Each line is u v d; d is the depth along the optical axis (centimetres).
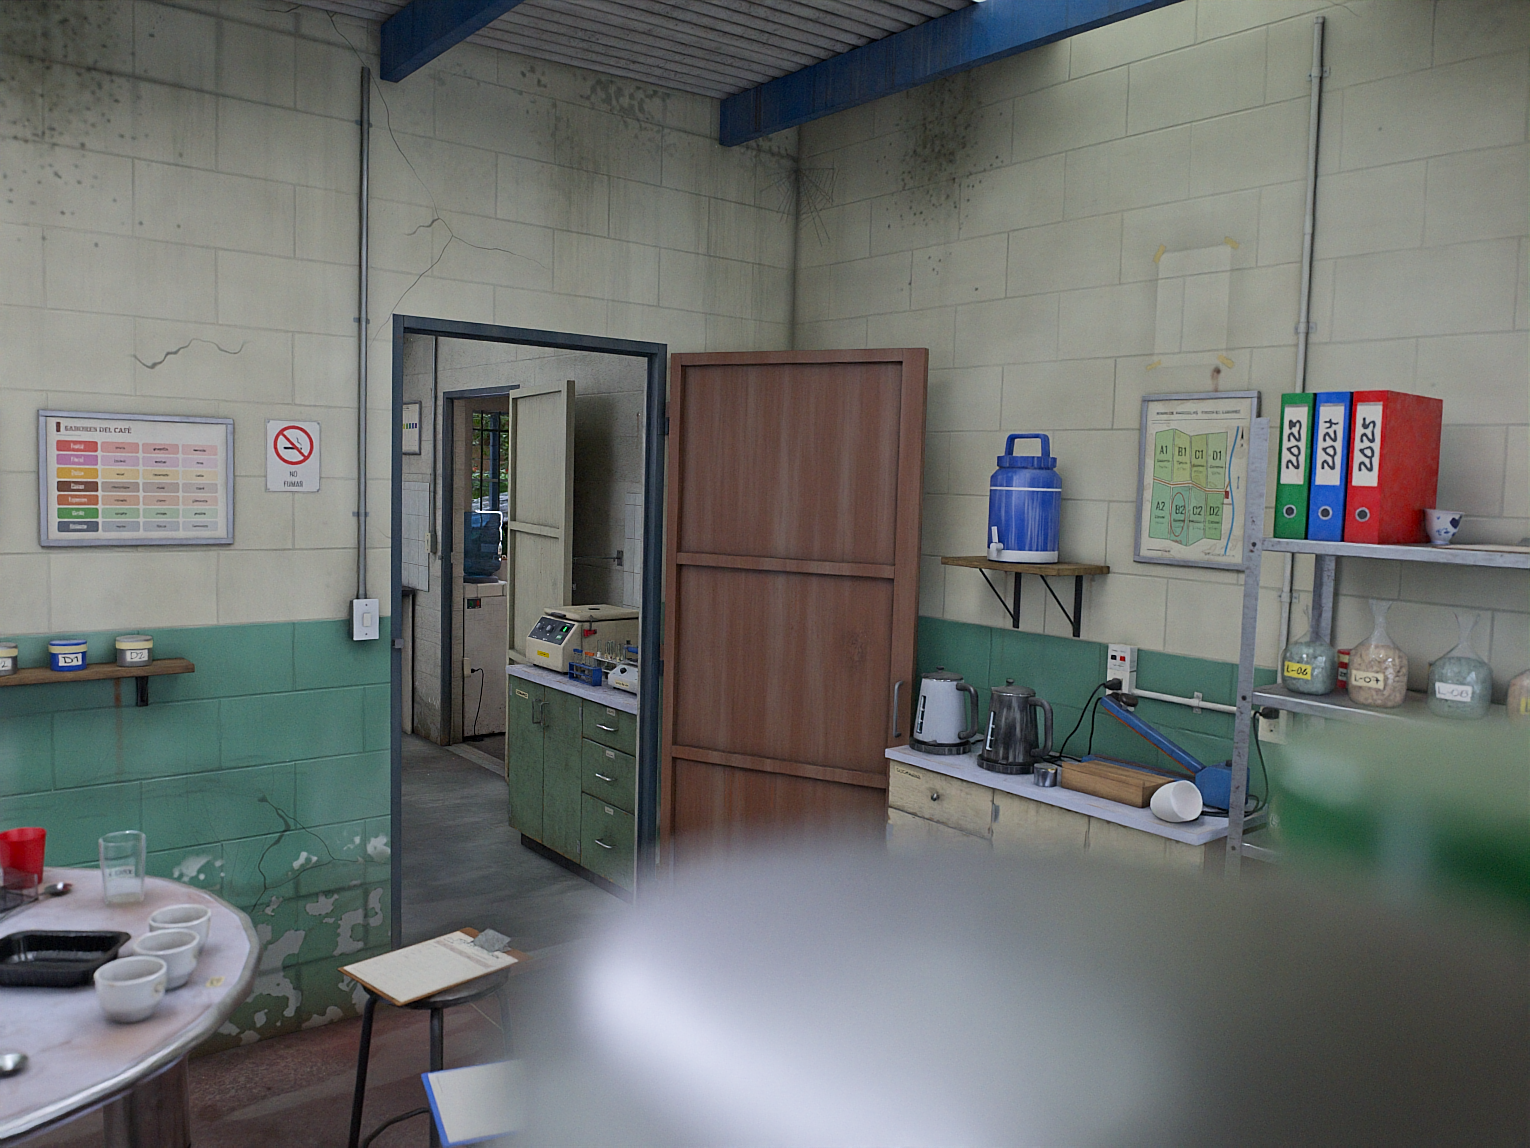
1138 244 315.7
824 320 415.2
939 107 369.9
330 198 320.7
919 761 329.0
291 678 324.9
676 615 394.1
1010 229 349.5
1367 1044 8.2
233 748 316.5
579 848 458.6
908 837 12.8
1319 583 277.4
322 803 333.2
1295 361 282.8
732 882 11.2
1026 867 11.9
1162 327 310.9
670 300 394.2
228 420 307.4
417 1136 283.0
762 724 384.1
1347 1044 8.2
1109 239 322.8
